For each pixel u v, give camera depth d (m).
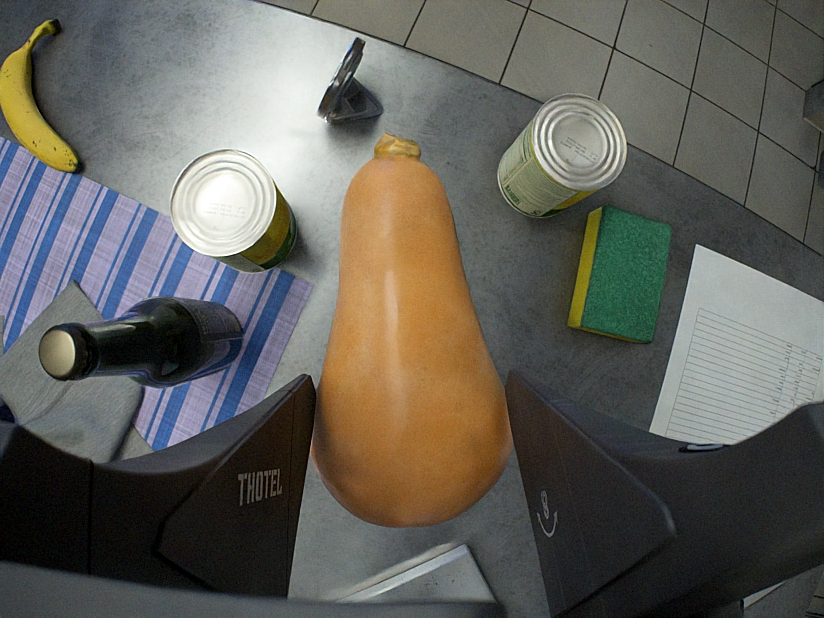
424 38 1.351
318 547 0.423
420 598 0.414
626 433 0.086
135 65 0.413
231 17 0.422
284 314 0.423
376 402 0.135
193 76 0.418
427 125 0.437
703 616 0.066
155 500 0.057
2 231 0.397
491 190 0.442
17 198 0.399
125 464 0.067
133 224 0.411
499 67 1.369
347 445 0.138
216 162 0.323
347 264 0.141
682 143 1.421
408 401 0.134
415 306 0.135
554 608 0.106
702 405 0.459
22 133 0.372
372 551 0.428
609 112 0.349
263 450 0.099
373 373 0.136
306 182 0.427
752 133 1.450
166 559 0.058
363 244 0.136
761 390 0.466
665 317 0.456
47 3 0.403
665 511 0.059
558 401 0.109
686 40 1.433
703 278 0.461
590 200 0.451
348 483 0.139
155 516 0.057
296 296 0.424
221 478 0.077
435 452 0.133
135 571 0.051
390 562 0.429
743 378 0.464
